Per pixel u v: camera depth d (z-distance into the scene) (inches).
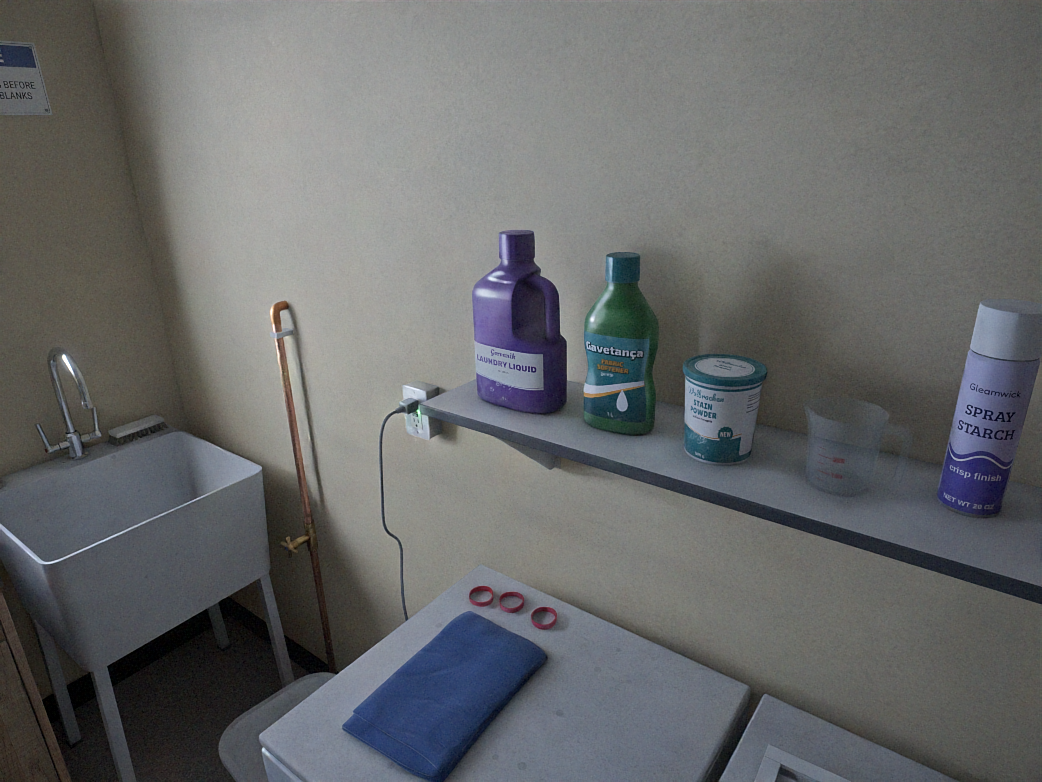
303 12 54.07
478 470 57.95
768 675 46.16
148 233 81.44
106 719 66.85
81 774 77.44
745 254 38.41
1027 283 30.95
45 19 70.07
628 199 41.78
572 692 44.23
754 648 46.18
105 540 62.03
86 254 77.38
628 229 42.40
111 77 75.58
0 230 70.50
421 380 58.93
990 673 37.18
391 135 52.30
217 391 82.96
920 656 39.29
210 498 69.78
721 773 42.05
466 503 60.28
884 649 40.50
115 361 82.18
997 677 37.02
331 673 77.29
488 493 58.07
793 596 43.15
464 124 47.70
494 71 44.87
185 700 87.24
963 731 39.08
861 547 29.79
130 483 81.43
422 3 46.75
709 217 39.03
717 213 38.67
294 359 70.25
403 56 49.20
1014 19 28.50
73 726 80.46
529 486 54.75
